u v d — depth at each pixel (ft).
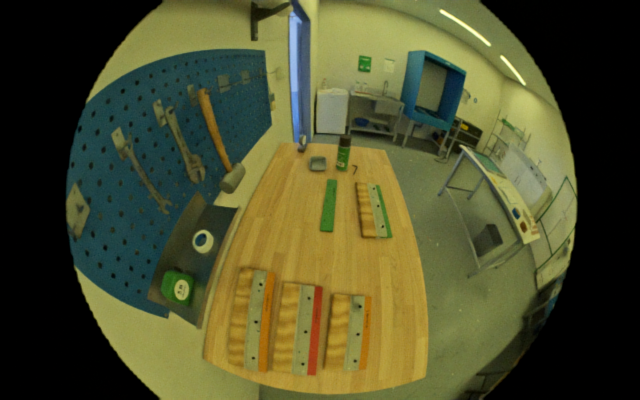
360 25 5.227
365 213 2.089
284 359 0.918
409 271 1.608
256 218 2.098
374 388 0.687
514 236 4.248
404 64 6.799
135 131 0.400
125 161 0.377
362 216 2.057
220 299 1.313
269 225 2.031
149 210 0.623
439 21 2.730
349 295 1.461
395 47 6.004
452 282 3.560
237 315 1.163
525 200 3.552
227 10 0.537
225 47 0.936
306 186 2.546
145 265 0.528
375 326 1.212
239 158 1.830
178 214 0.921
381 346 1.048
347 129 10.493
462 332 2.271
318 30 5.773
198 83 0.813
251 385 1.424
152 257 0.610
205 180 1.245
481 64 4.023
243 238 1.876
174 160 0.825
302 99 6.868
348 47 6.624
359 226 2.056
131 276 0.373
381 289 1.489
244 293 1.345
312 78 6.672
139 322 0.286
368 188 2.443
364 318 1.242
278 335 1.083
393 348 1.011
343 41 6.324
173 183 0.848
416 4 2.080
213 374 0.752
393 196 2.446
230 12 0.599
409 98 7.317
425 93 7.642
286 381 0.776
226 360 0.825
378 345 1.060
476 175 7.949
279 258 1.730
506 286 2.673
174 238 0.859
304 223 2.072
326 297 1.448
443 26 3.070
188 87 0.722
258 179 2.646
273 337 1.121
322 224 2.034
